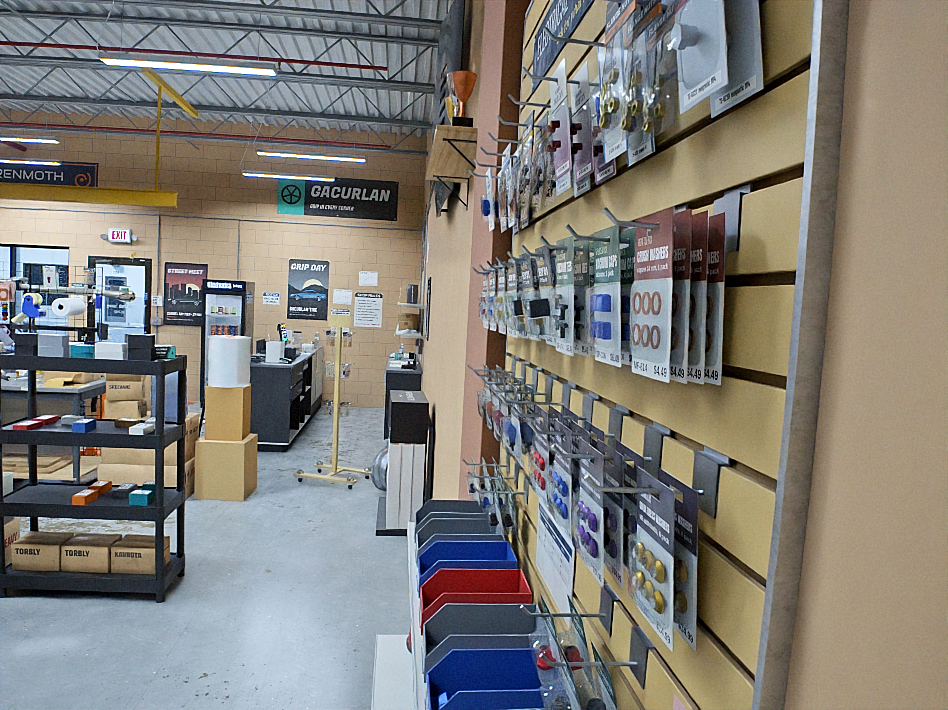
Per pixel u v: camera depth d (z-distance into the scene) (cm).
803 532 46.3
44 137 713.9
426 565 134.2
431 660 95.7
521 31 164.1
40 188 622.5
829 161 44.1
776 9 49.1
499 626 107.0
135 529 449.6
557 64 123.9
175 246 968.8
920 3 36.9
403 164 997.6
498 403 140.5
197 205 967.6
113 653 293.0
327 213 990.2
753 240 51.7
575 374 102.6
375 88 760.0
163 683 273.3
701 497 58.2
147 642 305.0
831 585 43.1
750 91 50.7
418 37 622.2
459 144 243.4
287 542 445.3
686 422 62.5
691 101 54.8
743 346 52.7
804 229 44.7
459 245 343.4
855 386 41.9
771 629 46.6
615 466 68.0
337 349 592.8
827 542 43.8
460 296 324.7
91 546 348.0
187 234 969.4
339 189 988.6
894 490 38.0
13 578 335.1
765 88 52.9
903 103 38.3
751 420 50.9
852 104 43.0
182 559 376.3
